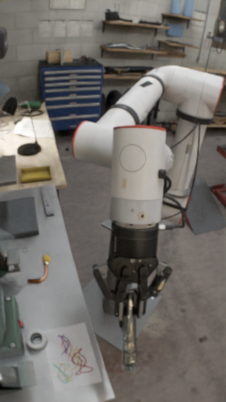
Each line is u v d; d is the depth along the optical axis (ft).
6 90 4.522
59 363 1.940
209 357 4.446
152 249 1.226
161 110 12.520
